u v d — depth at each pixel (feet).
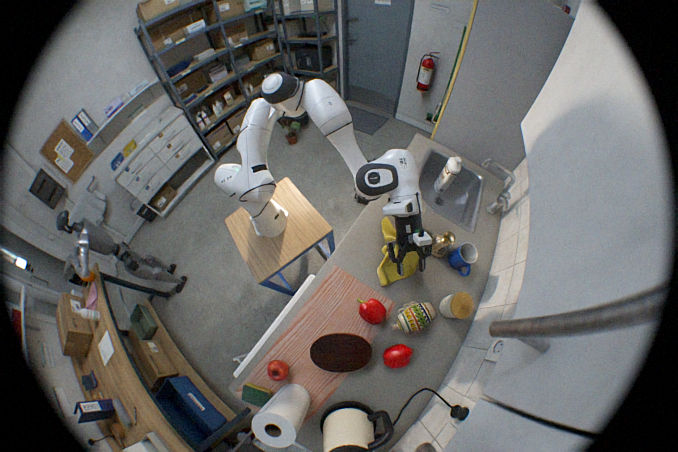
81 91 1.613
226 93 6.028
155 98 4.303
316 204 6.055
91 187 3.375
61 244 2.329
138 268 3.190
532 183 0.536
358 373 1.607
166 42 2.898
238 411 3.175
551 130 0.441
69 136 1.880
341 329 1.843
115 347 1.502
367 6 4.463
